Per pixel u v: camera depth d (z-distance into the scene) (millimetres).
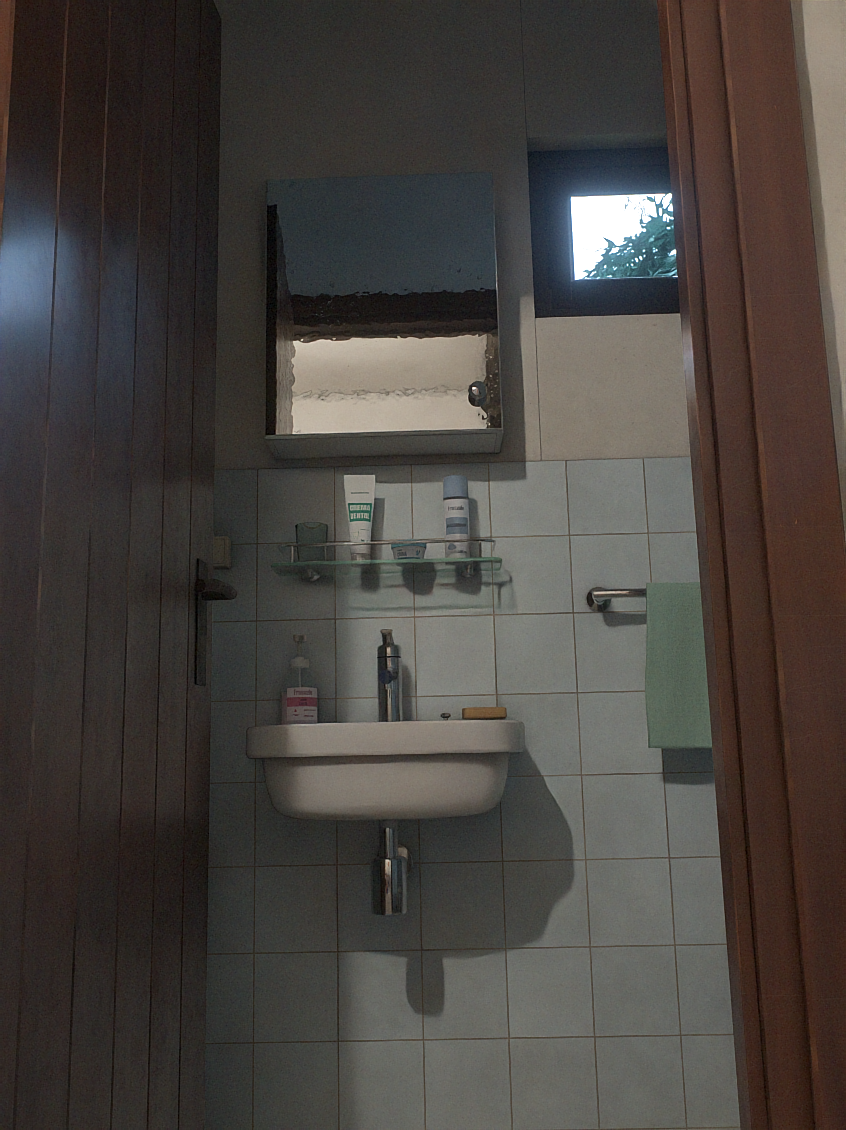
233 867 1909
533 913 1881
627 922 1874
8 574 959
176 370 1448
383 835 1717
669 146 908
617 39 2218
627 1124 1811
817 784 758
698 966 1857
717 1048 1831
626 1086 1823
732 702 791
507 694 1956
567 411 2065
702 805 1909
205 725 1508
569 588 1991
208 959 1879
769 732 778
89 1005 1089
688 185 872
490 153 2175
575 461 2037
